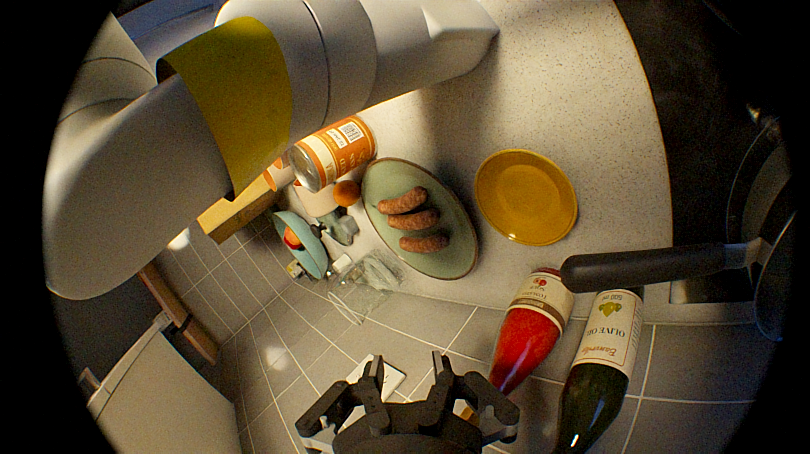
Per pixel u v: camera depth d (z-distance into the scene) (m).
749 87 0.062
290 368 0.566
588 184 0.218
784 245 0.070
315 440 0.113
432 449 0.082
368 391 0.151
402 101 0.300
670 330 0.210
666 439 0.118
